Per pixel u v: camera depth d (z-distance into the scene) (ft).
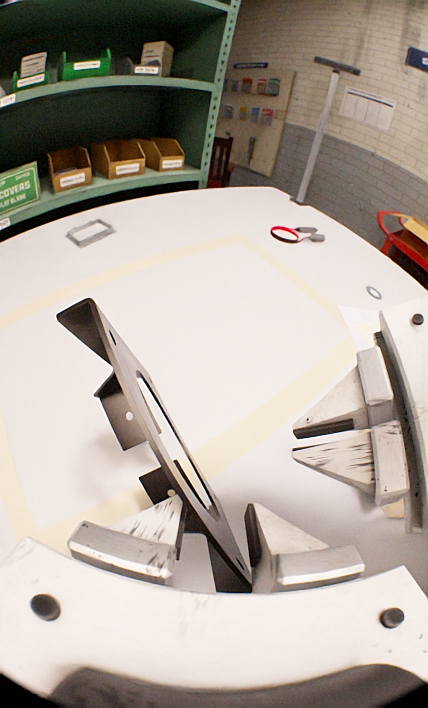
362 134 3.903
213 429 0.906
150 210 2.062
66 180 1.856
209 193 2.573
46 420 0.787
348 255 2.107
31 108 1.510
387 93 2.721
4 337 0.973
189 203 2.274
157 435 0.268
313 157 2.377
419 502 0.177
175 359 1.082
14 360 0.911
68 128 2.118
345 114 3.873
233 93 5.681
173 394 0.974
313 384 1.103
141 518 0.207
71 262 1.427
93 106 2.081
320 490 0.787
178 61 1.919
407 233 3.229
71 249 1.526
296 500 0.758
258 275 1.587
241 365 1.115
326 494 0.777
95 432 0.811
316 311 1.450
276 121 5.333
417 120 2.640
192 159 2.766
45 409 0.814
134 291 1.320
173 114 2.581
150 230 1.797
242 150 6.836
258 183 7.193
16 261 1.380
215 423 0.923
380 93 2.847
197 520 0.210
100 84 1.191
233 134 6.723
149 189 3.756
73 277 1.332
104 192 2.104
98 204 3.356
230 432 0.907
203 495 0.740
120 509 0.654
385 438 0.235
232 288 1.455
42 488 0.619
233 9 0.906
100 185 2.037
